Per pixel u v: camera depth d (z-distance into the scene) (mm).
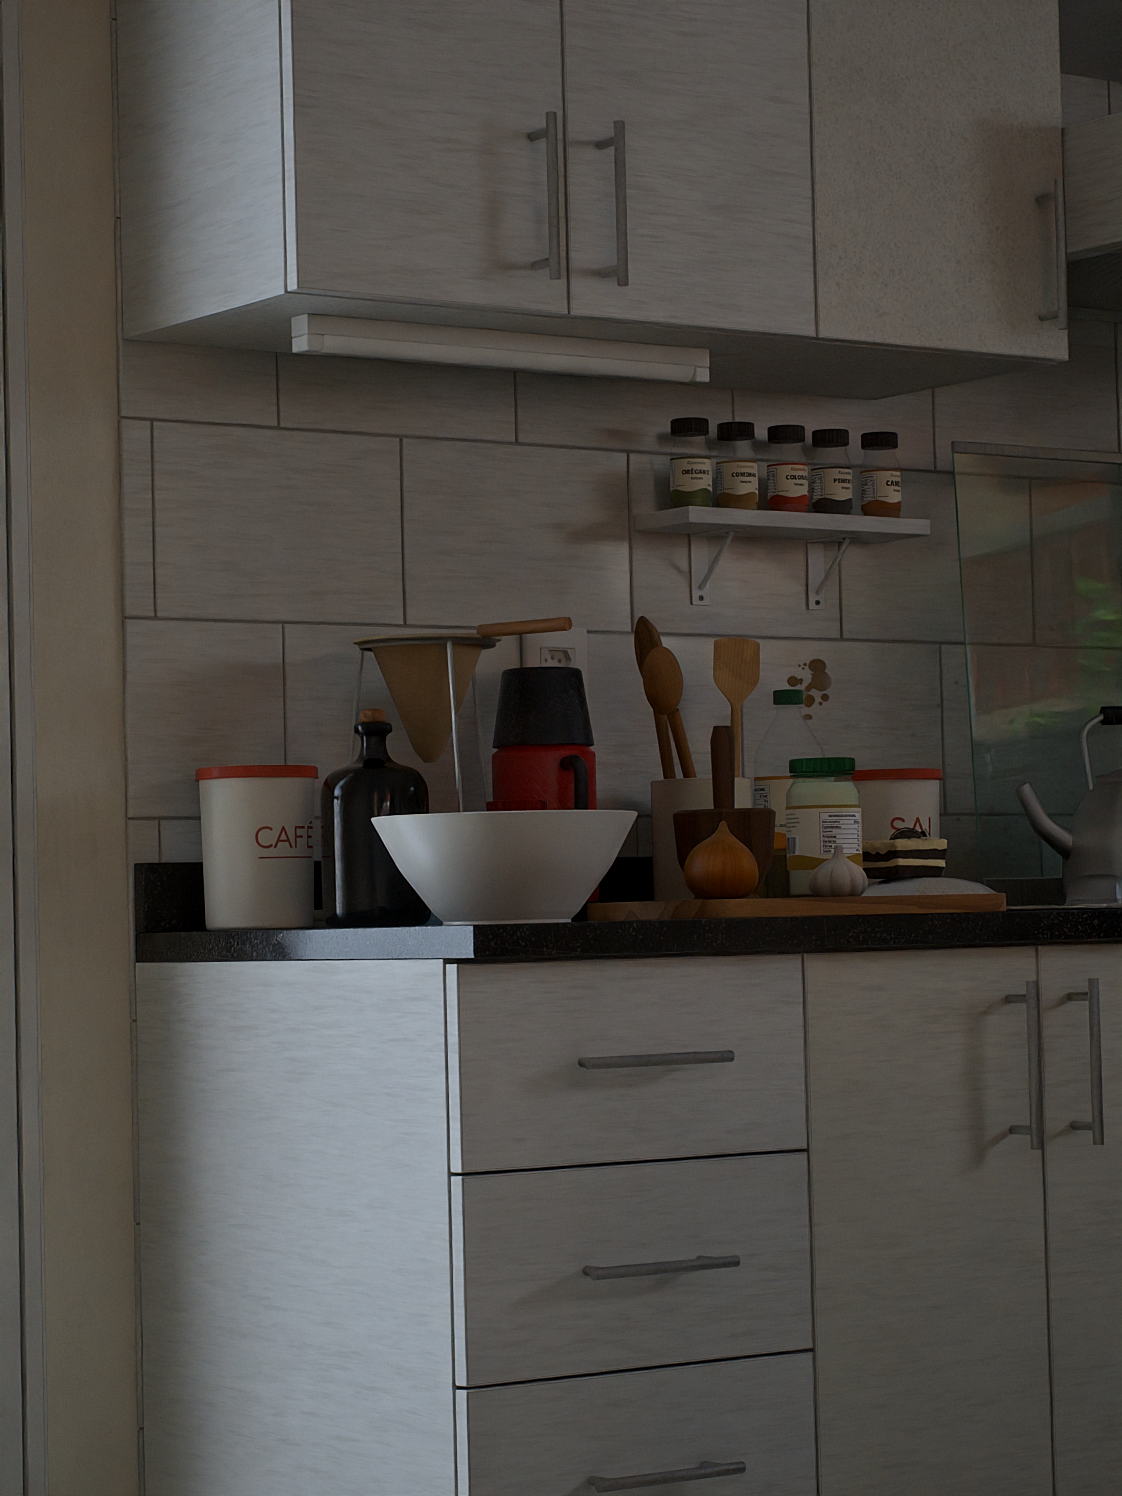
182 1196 3692
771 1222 3505
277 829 3691
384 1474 3397
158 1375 3728
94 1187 3743
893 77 3989
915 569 4414
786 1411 3503
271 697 3885
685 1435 3433
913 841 3964
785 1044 3526
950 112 4034
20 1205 3702
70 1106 3732
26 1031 3708
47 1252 3709
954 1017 3651
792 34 3909
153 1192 3739
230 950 3622
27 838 3719
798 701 4159
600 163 3753
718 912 3523
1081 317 4576
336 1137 3466
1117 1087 3774
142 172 3770
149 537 3809
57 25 3787
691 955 3491
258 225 3589
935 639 4427
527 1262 3340
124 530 3793
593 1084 3392
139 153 3775
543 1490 3337
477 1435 3299
